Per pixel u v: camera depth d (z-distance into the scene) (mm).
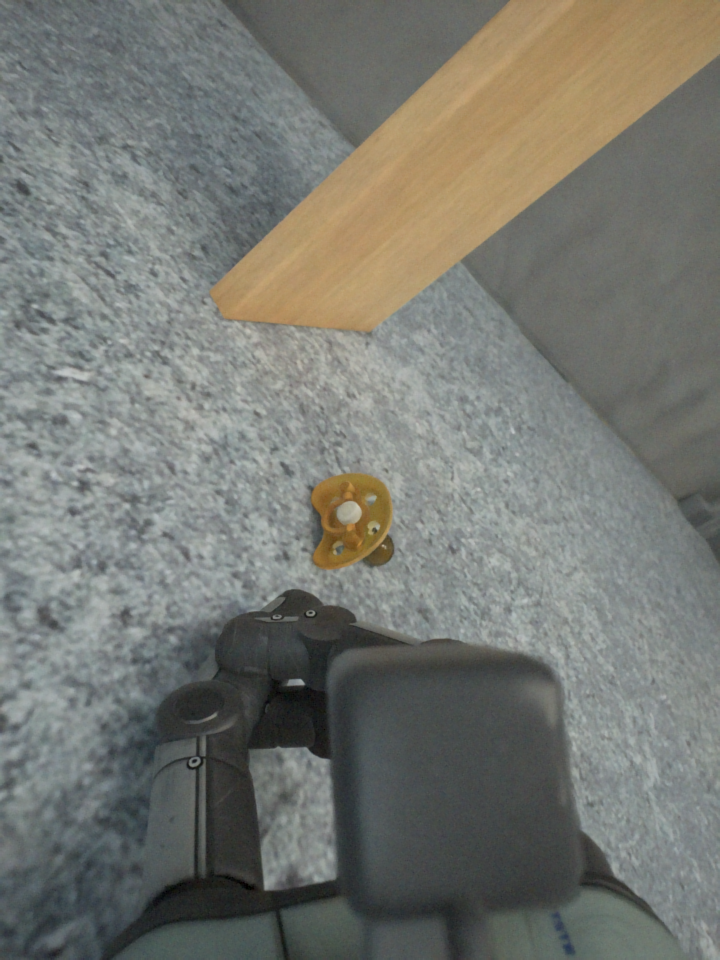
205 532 220
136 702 169
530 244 756
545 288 802
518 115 274
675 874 354
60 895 134
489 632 338
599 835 314
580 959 82
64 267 236
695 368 897
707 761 496
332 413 333
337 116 653
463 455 444
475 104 248
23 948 125
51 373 205
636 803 364
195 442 240
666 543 831
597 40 254
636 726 424
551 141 314
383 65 622
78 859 140
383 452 354
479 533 395
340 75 629
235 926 88
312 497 277
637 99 323
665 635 595
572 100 288
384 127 256
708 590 882
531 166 328
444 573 334
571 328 843
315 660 161
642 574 650
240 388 281
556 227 741
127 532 195
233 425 263
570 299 809
